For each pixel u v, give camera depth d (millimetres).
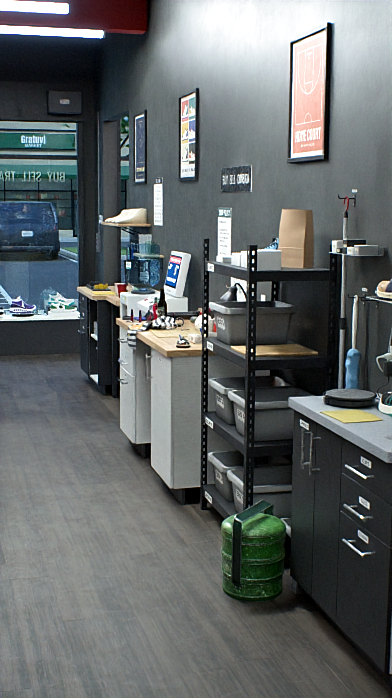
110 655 3619
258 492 4645
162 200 7927
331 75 4531
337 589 3649
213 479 5463
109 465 6243
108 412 7813
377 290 3804
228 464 5296
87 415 7698
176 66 7343
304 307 4970
